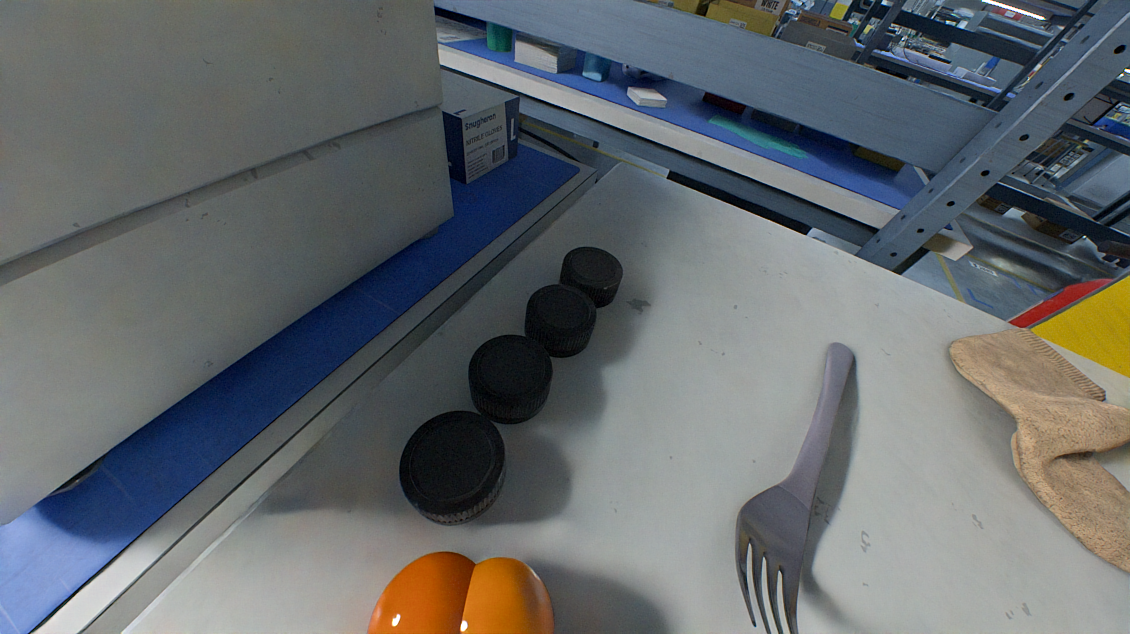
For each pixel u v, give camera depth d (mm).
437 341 169
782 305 234
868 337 227
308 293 252
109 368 164
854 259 294
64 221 130
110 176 137
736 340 204
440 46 774
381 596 87
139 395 182
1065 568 145
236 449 206
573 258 200
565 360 175
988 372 212
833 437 171
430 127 282
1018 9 2455
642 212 283
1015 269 2560
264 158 186
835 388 180
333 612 100
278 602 100
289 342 259
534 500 130
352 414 140
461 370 161
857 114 510
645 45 581
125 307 160
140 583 164
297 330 267
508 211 420
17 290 126
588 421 155
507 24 661
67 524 168
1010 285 2363
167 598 95
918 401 197
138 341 171
